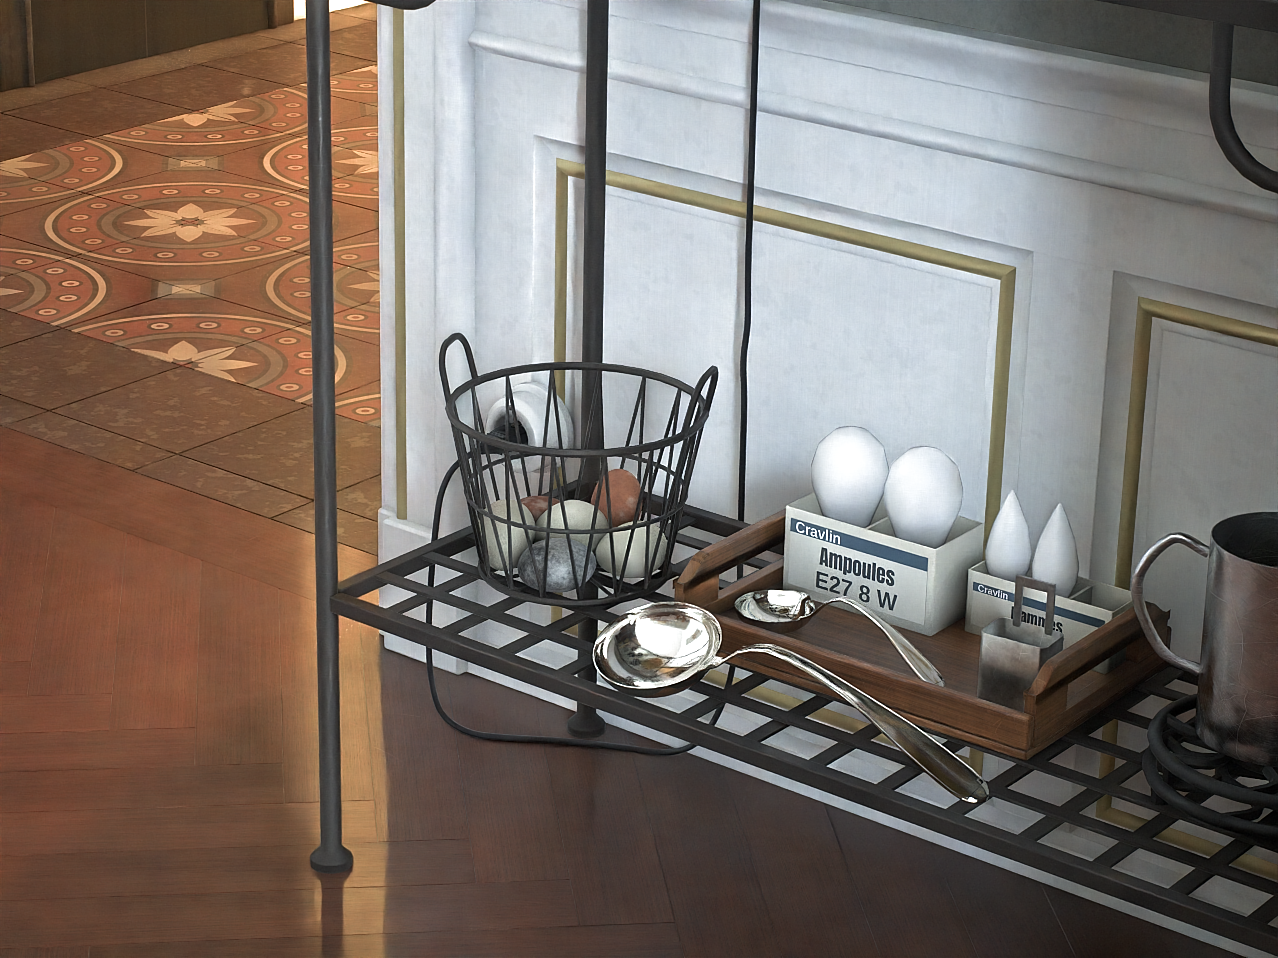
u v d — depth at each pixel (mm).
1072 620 2295
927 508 2331
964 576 2367
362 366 3610
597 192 2556
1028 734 2166
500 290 2707
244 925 2411
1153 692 2283
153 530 3142
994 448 2432
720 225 2548
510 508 2428
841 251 2479
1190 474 2335
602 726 2730
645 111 2552
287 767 2661
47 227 4088
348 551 3102
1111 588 2317
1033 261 2359
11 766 2652
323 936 2398
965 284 2414
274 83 4806
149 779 2635
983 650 2223
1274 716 2060
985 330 2414
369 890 2466
